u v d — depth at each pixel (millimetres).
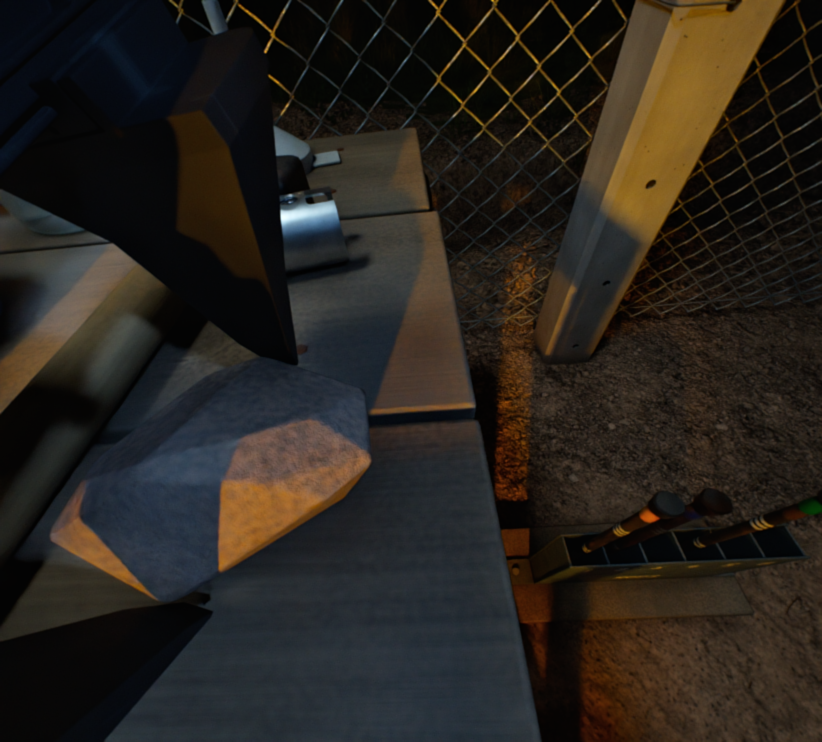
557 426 800
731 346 894
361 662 92
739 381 830
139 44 61
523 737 81
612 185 545
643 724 502
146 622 81
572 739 499
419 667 91
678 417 786
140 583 91
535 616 562
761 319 939
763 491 677
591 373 882
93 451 141
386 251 209
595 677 537
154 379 162
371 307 179
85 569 113
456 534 109
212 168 62
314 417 97
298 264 187
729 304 911
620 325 971
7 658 63
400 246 211
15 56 52
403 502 117
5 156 52
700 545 425
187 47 68
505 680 88
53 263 236
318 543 111
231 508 86
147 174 66
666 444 752
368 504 118
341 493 103
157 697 92
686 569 469
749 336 908
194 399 104
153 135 59
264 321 101
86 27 61
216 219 72
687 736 491
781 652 535
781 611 565
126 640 73
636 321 975
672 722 501
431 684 88
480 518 112
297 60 3125
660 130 478
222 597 105
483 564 104
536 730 82
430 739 82
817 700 501
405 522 113
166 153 61
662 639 557
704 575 545
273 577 107
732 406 792
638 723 503
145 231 79
